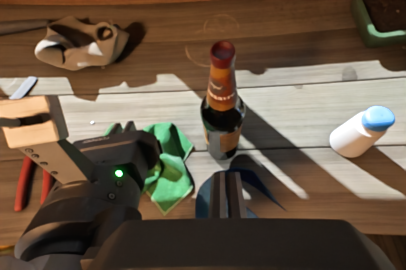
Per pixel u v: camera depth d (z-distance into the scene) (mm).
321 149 489
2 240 454
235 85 297
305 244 92
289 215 441
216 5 675
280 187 462
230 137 381
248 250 90
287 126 514
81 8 692
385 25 558
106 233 192
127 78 589
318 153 486
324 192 455
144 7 685
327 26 620
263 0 671
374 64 565
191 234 98
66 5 699
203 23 651
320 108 527
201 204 260
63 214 211
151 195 466
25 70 611
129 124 380
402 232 425
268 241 93
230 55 251
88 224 209
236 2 675
